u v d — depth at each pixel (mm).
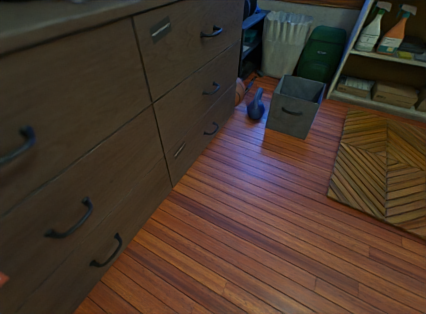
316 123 1440
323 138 1331
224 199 1010
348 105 1605
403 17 1201
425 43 1410
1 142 328
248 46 1716
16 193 373
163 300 722
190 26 652
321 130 1387
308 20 1704
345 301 727
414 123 1457
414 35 1484
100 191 555
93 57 412
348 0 1561
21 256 422
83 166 480
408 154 1198
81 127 441
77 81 400
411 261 822
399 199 986
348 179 1066
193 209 970
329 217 950
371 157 1181
